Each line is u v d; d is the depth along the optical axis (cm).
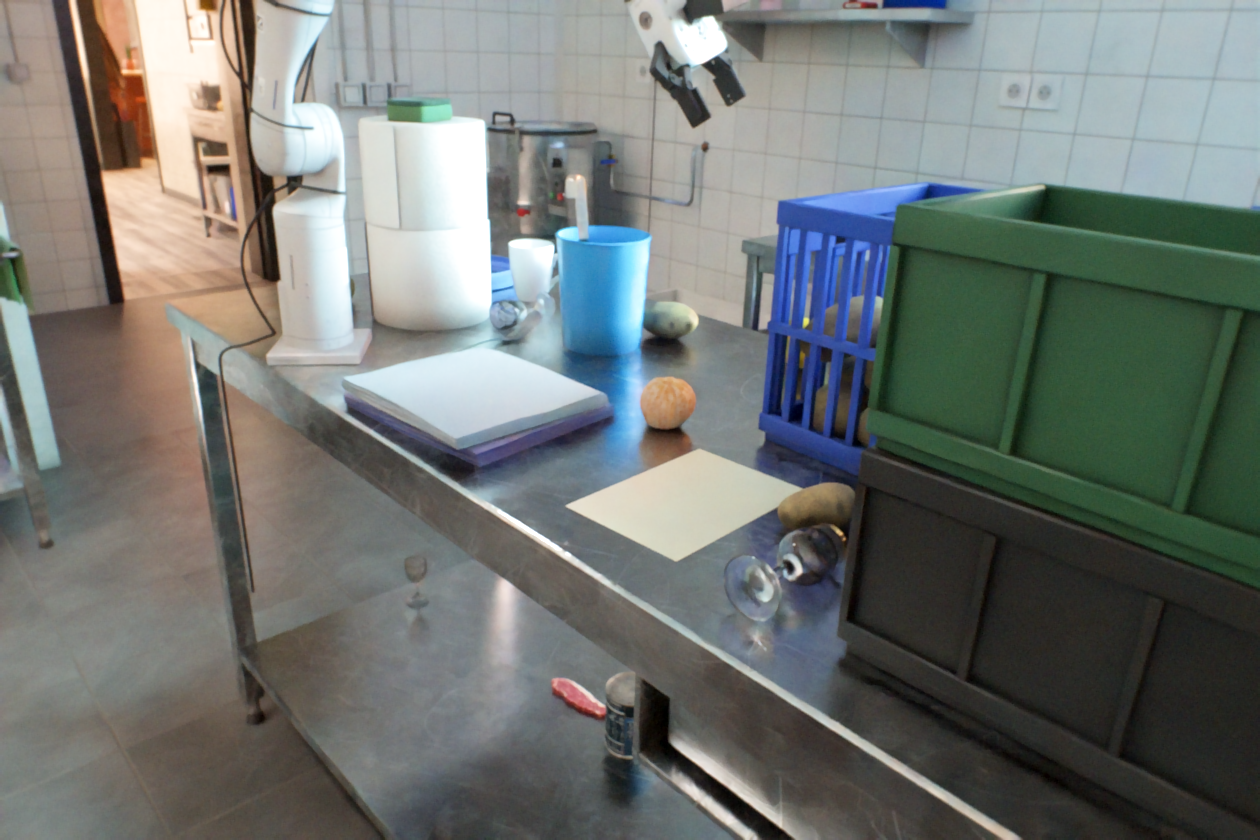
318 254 126.4
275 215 125.5
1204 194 226.0
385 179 138.7
